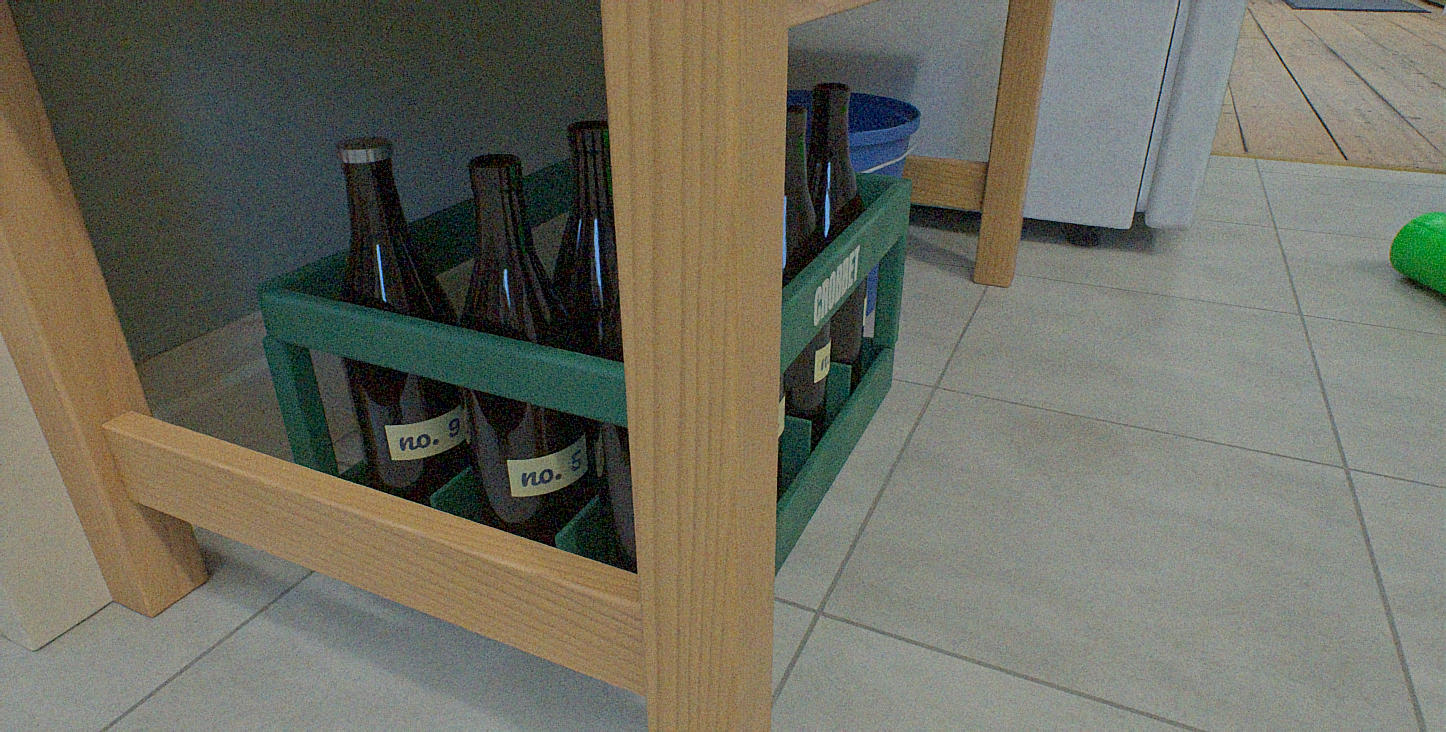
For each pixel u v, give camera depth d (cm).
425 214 75.8
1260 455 66.6
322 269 51.4
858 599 53.1
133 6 51.2
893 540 58.0
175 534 52.3
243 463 43.5
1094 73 97.5
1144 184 101.0
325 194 65.9
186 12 54.0
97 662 49.1
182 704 46.4
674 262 25.5
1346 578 54.3
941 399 74.8
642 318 26.8
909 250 107.9
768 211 26.2
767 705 36.6
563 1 87.8
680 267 25.4
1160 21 92.8
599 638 36.1
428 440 52.1
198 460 44.1
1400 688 46.6
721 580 30.0
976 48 101.6
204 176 57.0
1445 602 52.3
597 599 35.1
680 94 23.2
